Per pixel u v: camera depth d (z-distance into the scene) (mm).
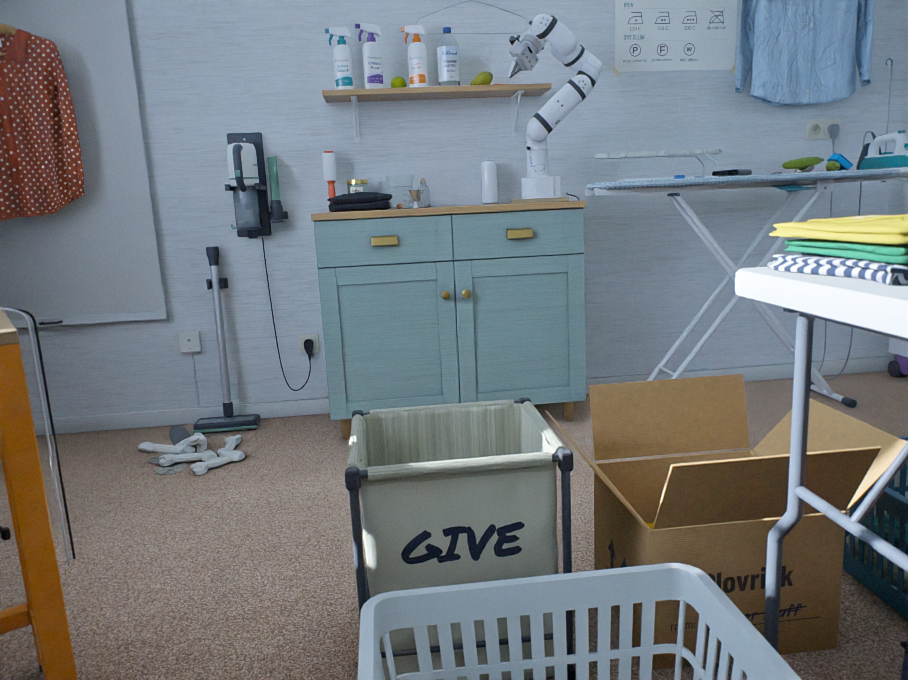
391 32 2721
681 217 2988
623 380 3086
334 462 2396
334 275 2456
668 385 1571
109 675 1337
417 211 2436
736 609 1002
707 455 1569
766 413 2698
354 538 1161
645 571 1116
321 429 2759
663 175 2945
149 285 2766
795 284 901
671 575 1121
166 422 2897
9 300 2718
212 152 2731
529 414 1411
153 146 2703
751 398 2898
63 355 2813
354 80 2739
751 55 2845
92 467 2458
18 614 1308
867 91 2975
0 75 2472
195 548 1828
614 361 3077
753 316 3110
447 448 1490
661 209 2972
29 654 1414
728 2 2839
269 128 2738
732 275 2743
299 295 2872
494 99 2811
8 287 2709
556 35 2478
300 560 1740
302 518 1975
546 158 2621
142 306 2778
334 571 1680
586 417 2752
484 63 2781
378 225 2440
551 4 2767
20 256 2693
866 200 3066
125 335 2825
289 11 2667
